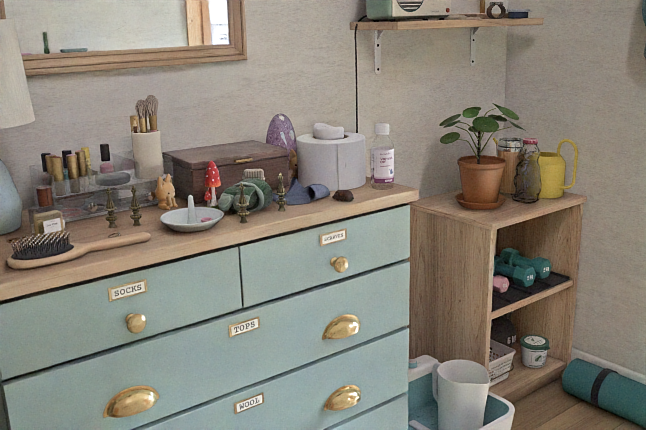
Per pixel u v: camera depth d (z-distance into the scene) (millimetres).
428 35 2086
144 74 1576
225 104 1717
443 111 2190
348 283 1487
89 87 1506
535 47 2226
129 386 1218
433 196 2193
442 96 2174
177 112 1644
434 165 2214
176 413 1303
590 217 2182
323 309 1459
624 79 2009
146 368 1231
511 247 2399
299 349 1441
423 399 2097
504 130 2384
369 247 1504
